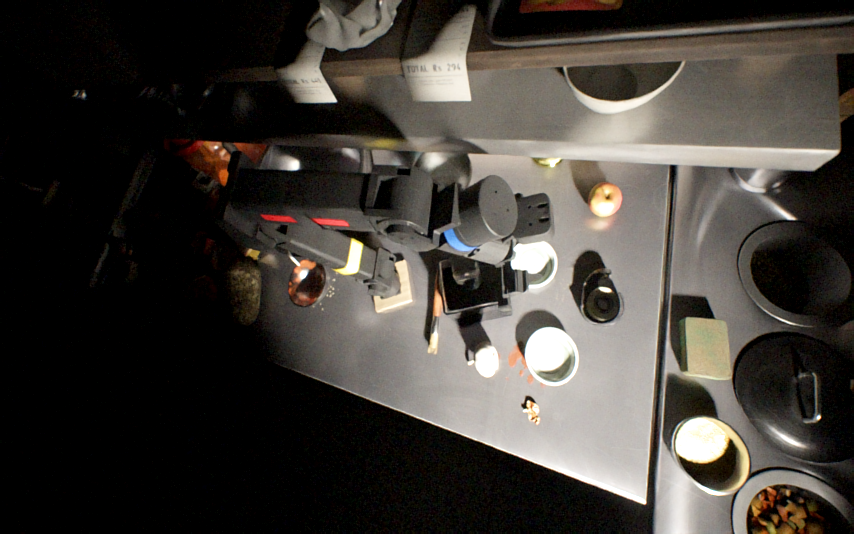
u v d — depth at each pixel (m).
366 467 1.552
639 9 0.264
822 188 0.634
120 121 0.656
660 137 0.316
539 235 0.381
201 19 0.488
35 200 1.305
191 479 1.844
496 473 1.376
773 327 0.603
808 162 0.287
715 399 0.603
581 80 0.345
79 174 1.440
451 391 0.698
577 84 0.339
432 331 0.725
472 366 0.698
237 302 0.852
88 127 0.697
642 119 0.326
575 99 0.355
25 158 1.655
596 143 0.336
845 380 0.549
